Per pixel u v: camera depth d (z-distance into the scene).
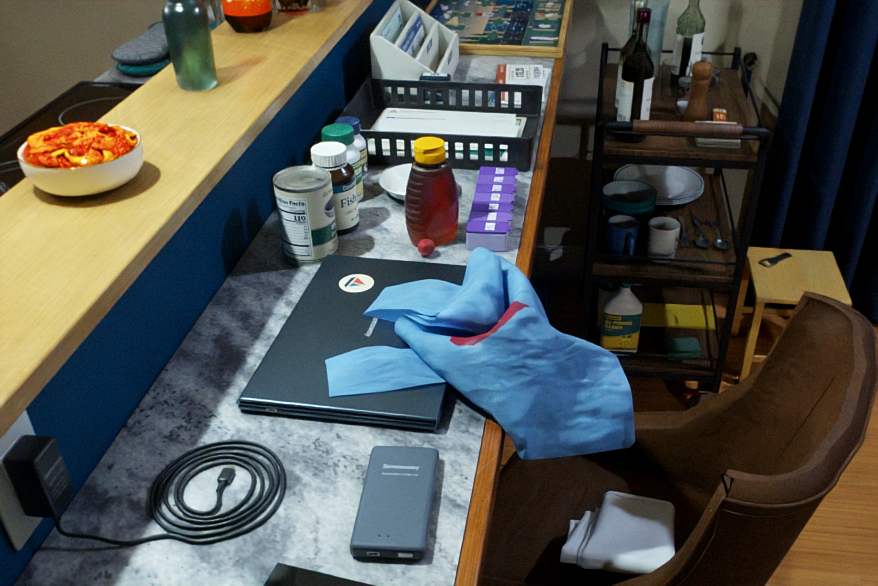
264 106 1.184
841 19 2.514
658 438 1.315
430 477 0.851
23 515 0.766
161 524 0.819
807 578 2.106
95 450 0.888
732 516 0.840
